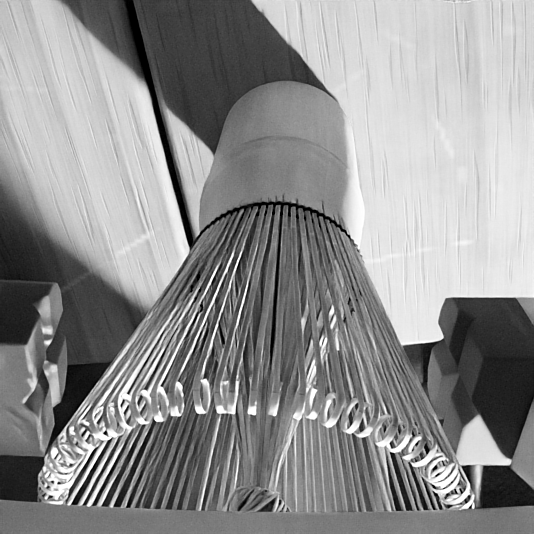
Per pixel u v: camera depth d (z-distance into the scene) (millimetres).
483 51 153
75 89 165
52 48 159
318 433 118
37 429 84
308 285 89
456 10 148
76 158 176
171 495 220
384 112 164
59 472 80
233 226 109
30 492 229
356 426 67
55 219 187
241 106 156
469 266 188
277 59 158
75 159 176
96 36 157
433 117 164
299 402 66
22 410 82
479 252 185
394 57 156
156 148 174
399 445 68
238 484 220
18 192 183
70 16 154
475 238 183
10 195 183
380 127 166
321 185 125
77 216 186
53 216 187
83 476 92
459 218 179
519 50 152
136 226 187
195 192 180
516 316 90
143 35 157
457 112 163
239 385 97
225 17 153
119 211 184
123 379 74
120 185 180
